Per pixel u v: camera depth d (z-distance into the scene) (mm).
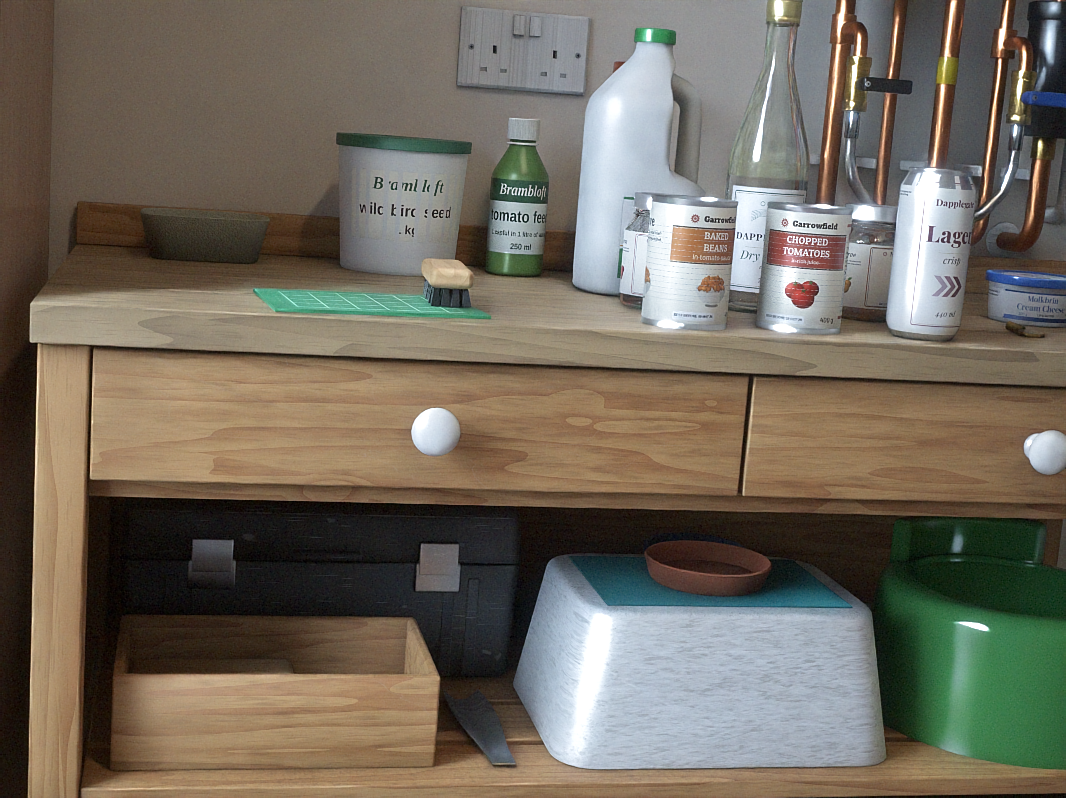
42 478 1275
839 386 1397
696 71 1835
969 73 1901
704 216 1358
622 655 1453
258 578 1594
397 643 1571
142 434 1285
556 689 1496
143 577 1570
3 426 1354
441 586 1627
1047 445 1409
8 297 1355
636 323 1391
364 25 1752
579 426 1356
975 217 1795
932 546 1760
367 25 1753
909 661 1599
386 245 1638
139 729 1370
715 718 1473
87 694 1598
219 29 1723
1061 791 1522
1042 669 1531
